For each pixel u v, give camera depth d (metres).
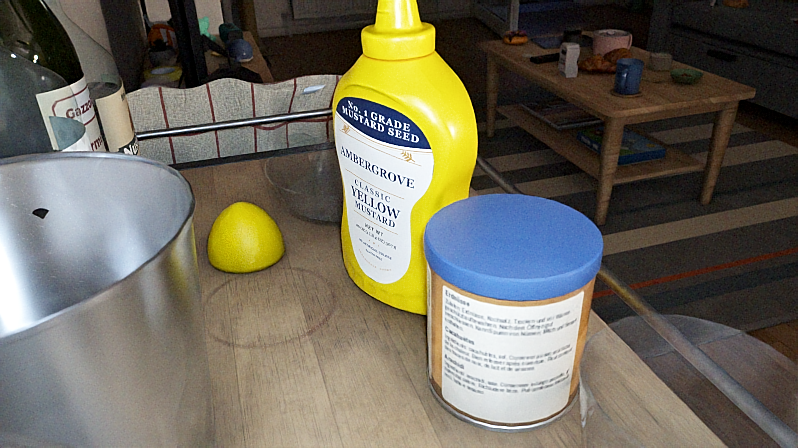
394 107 0.325
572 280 0.264
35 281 0.304
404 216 0.356
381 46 0.321
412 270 0.371
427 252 0.289
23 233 0.294
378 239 0.378
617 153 1.947
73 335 0.184
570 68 2.126
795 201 2.179
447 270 0.274
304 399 0.329
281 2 4.794
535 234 0.291
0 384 0.176
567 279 0.262
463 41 4.519
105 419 0.206
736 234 1.995
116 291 0.189
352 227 0.397
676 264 1.854
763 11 2.972
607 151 1.940
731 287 1.742
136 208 0.289
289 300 0.408
